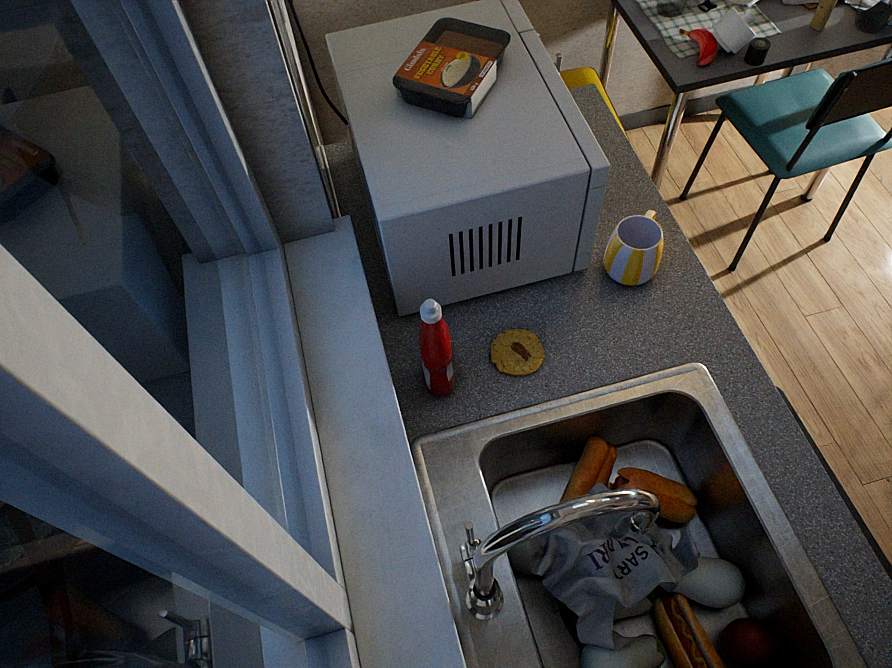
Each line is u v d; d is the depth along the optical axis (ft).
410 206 3.162
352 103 3.561
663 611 3.393
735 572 3.380
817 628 2.934
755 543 3.272
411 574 2.712
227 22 2.550
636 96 8.315
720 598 3.345
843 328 7.063
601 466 3.678
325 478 2.945
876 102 5.791
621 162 4.425
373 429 3.049
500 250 3.567
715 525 3.629
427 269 3.541
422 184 3.230
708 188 8.165
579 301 3.885
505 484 3.927
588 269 3.997
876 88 5.594
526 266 3.757
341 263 3.551
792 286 7.371
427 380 3.502
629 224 3.848
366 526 2.823
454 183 3.220
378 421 3.068
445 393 3.578
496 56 3.474
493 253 3.575
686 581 3.390
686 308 3.816
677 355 3.665
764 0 6.149
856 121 6.462
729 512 3.452
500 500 3.880
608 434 3.822
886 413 6.552
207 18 2.518
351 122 3.487
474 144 3.347
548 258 3.748
